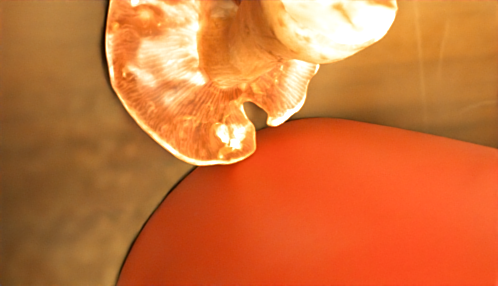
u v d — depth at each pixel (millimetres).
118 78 199
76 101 206
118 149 213
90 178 212
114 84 199
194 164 205
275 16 164
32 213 208
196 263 196
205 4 201
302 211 186
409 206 174
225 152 210
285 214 188
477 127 255
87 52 204
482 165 184
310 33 161
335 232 177
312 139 210
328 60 166
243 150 212
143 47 200
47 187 208
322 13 162
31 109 202
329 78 231
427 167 185
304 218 184
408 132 211
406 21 236
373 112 239
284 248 181
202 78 203
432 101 246
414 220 170
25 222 208
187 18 201
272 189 197
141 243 216
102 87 208
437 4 239
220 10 199
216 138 211
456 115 251
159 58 201
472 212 167
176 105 204
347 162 195
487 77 252
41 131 204
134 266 214
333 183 190
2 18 195
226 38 192
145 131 202
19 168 204
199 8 201
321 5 162
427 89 245
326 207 184
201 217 205
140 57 200
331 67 231
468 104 251
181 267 199
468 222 164
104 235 217
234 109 214
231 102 213
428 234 165
